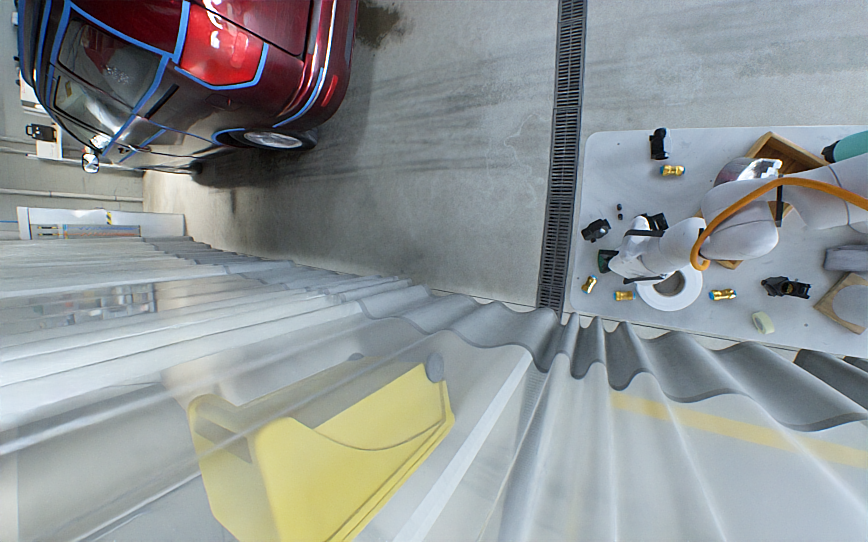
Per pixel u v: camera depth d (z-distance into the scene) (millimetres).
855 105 876
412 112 1931
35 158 4158
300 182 2621
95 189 5031
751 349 1017
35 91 1653
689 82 1158
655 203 725
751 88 1044
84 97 4412
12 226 4093
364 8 2059
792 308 589
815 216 250
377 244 2200
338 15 1524
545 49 1459
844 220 237
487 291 1787
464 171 1784
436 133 1855
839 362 826
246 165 3128
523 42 1512
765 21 984
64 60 1191
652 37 1205
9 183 3993
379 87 2054
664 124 1232
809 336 575
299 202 2653
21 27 1124
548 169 1533
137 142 2065
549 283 1598
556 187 1666
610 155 769
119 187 5369
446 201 1869
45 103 1733
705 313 687
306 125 1907
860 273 517
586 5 1327
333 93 1694
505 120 1620
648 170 725
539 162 1552
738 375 917
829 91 912
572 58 1399
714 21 1074
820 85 924
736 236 301
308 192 2571
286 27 1321
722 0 1047
